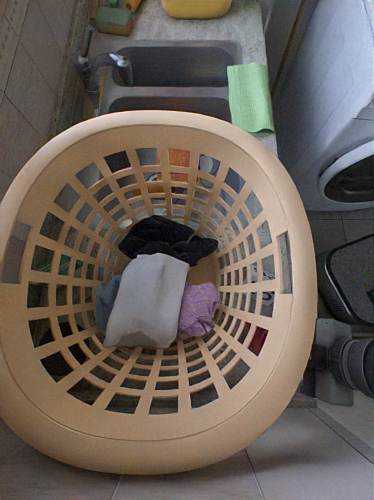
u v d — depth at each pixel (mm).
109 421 285
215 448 254
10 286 318
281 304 322
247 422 261
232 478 261
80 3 754
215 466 280
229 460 292
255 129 682
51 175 362
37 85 565
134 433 270
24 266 342
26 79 527
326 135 1014
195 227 608
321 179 1150
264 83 712
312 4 1206
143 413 305
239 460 292
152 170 456
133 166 442
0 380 271
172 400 454
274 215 354
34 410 264
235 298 564
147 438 263
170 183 488
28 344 317
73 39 710
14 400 265
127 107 757
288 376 273
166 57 810
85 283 474
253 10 828
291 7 1218
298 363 277
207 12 789
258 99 695
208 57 810
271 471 272
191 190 497
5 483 252
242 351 363
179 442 257
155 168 452
